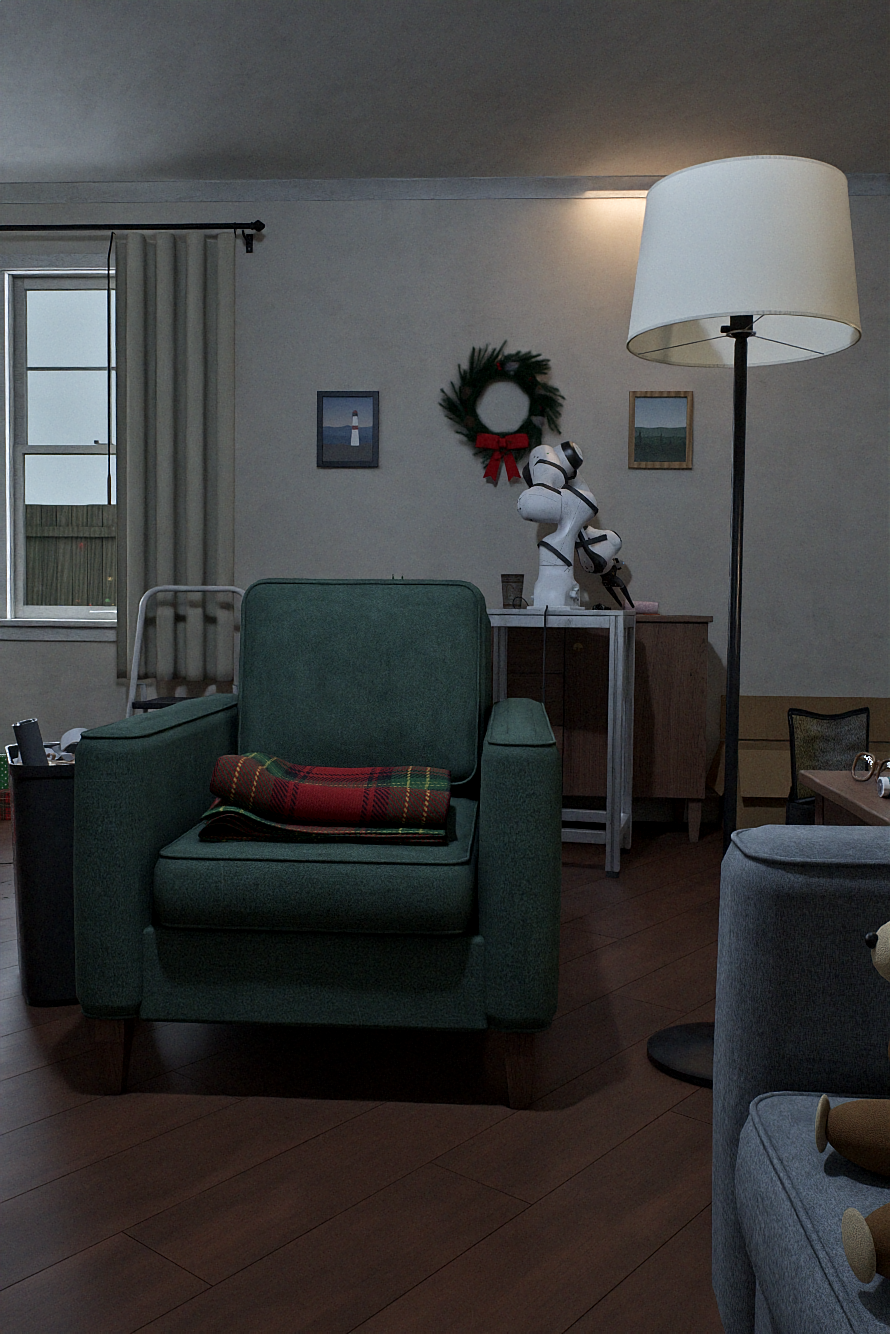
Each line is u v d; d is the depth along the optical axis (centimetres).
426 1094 190.8
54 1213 152.2
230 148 403.4
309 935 184.1
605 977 252.5
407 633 235.3
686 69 340.8
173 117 378.3
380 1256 143.0
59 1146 171.0
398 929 180.7
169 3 306.7
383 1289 136.1
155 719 200.6
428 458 439.9
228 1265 140.7
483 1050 210.0
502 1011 180.8
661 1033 213.4
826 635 434.2
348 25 317.2
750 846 102.1
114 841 182.8
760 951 97.5
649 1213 153.9
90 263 442.2
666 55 332.4
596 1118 182.5
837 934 95.7
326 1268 140.3
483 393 432.8
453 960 182.7
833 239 185.4
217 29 320.2
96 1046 188.5
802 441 431.3
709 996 240.8
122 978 184.1
